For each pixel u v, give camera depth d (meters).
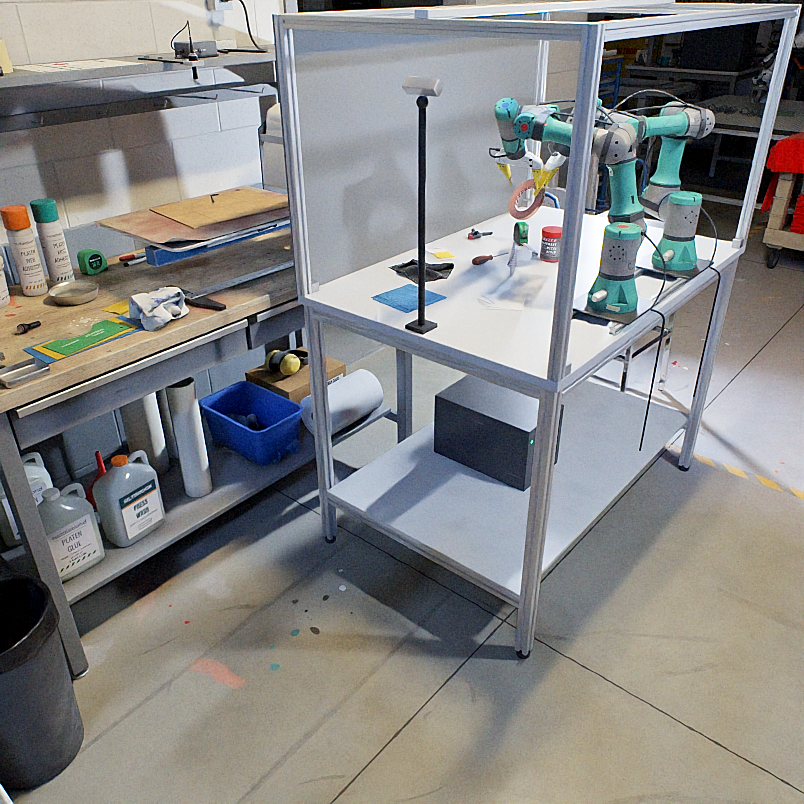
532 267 2.247
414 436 2.666
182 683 2.012
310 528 2.579
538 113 1.797
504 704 1.947
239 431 2.535
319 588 2.324
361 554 2.460
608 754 1.819
